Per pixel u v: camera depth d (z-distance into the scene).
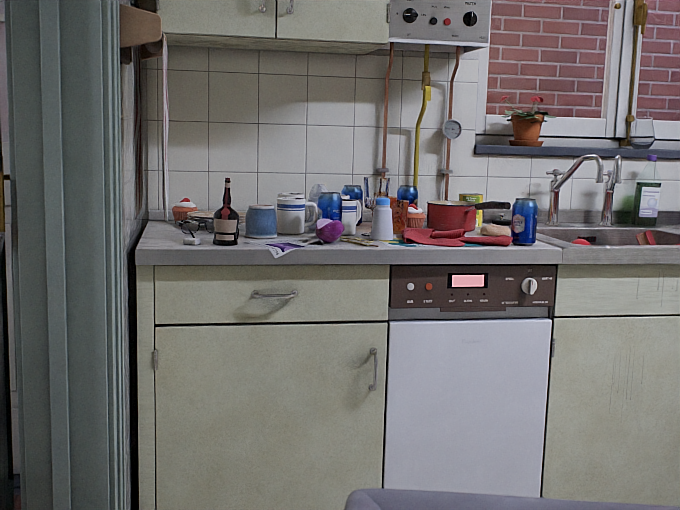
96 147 1.361
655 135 2.887
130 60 1.756
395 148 2.554
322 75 2.476
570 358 2.150
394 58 2.509
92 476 1.446
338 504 2.089
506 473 2.166
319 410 2.039
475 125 2.600
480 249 2.032
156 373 1.947
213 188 2.466
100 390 1.425
